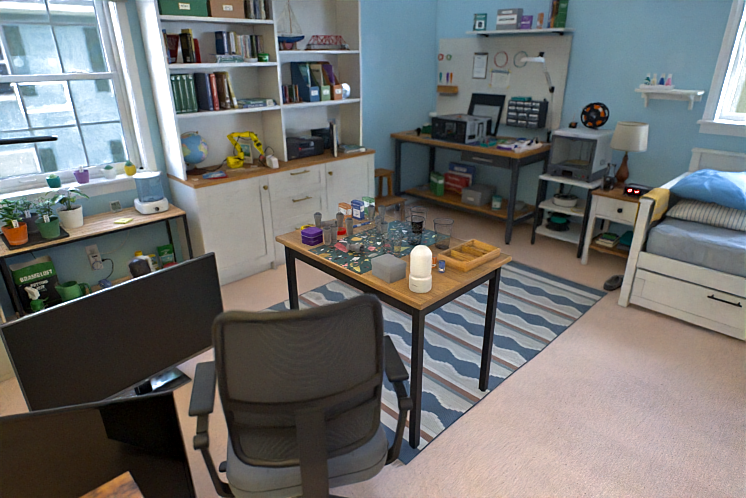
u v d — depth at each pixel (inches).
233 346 43.05
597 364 101.04
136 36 116.24
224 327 42.09
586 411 87.90
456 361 101.87
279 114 138.03
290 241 88.24
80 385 82.70
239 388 45.91
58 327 77.53
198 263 94.86
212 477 50.95
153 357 92.35
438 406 89.00
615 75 147.33
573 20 151.66
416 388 74.01
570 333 112.14
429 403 89.76
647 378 96.67
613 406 89.11
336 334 44.09
